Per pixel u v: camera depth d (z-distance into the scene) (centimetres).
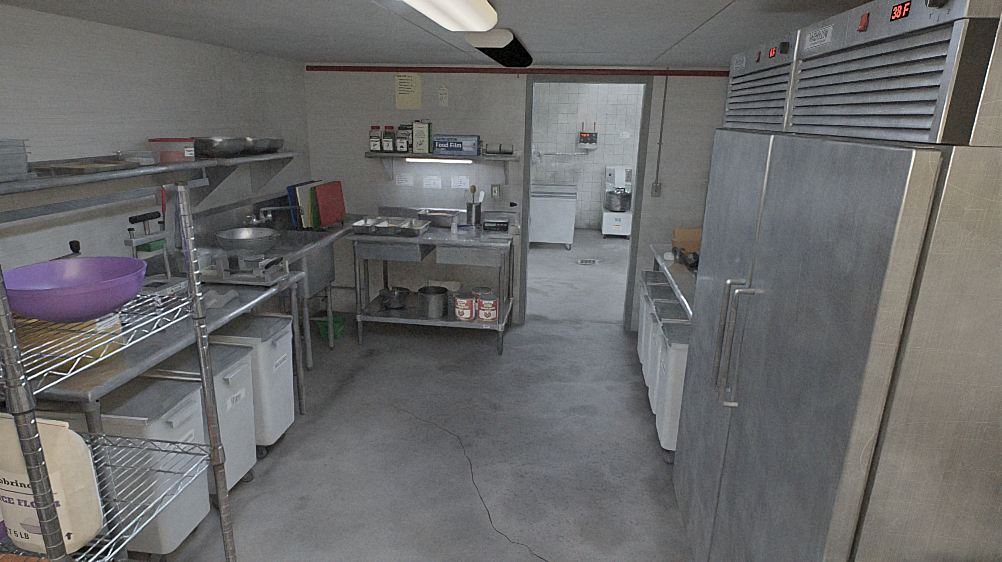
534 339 471.4
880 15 108.5
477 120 462.9
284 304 436.2
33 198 241.8
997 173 89.6
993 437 101.2
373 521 258.2
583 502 274.0
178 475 222.7
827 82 130.5
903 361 99.6
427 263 502.4
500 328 431.1
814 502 117.9
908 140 97.2
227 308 262.9
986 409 100.0
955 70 86.6
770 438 144.7
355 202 495.8
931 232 93.7
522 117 457.6
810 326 124.8
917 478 105.1
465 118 463.7
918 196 92.3
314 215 430.7
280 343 288.4
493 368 416.0
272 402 291.9
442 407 359.4
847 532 110.3
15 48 230.4
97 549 238.3
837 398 110.7
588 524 259.3
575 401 370.7
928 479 104.9
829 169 120.0
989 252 92.9
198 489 236.6
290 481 284.6
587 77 442.1
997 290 94.3
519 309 501.9
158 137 311.9
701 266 231.8
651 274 413.8
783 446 136.0
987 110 87.4
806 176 131.7
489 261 418.5
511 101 455.3
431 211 482.4
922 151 90.4
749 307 167.5
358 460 303.0
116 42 280.1
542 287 613.9
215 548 240.3
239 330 311.6
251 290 289.6
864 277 103.2
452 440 323.4
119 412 241.3
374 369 410.1
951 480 104.4
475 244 412.6
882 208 98.5
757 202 165.8
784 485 134.0
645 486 286.9
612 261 730.5
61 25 250.1
